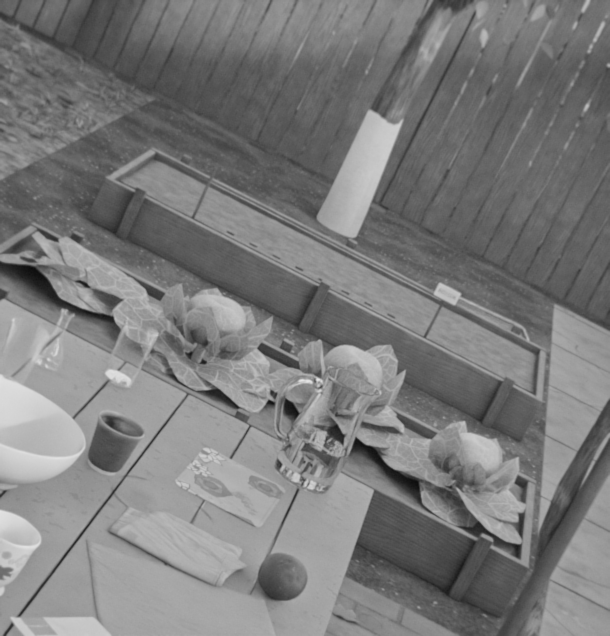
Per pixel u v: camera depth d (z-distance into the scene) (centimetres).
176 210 707.8
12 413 289.0
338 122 930.8
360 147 848.0
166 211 691.1
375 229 903.2
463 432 559.8
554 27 899.6
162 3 927.7
